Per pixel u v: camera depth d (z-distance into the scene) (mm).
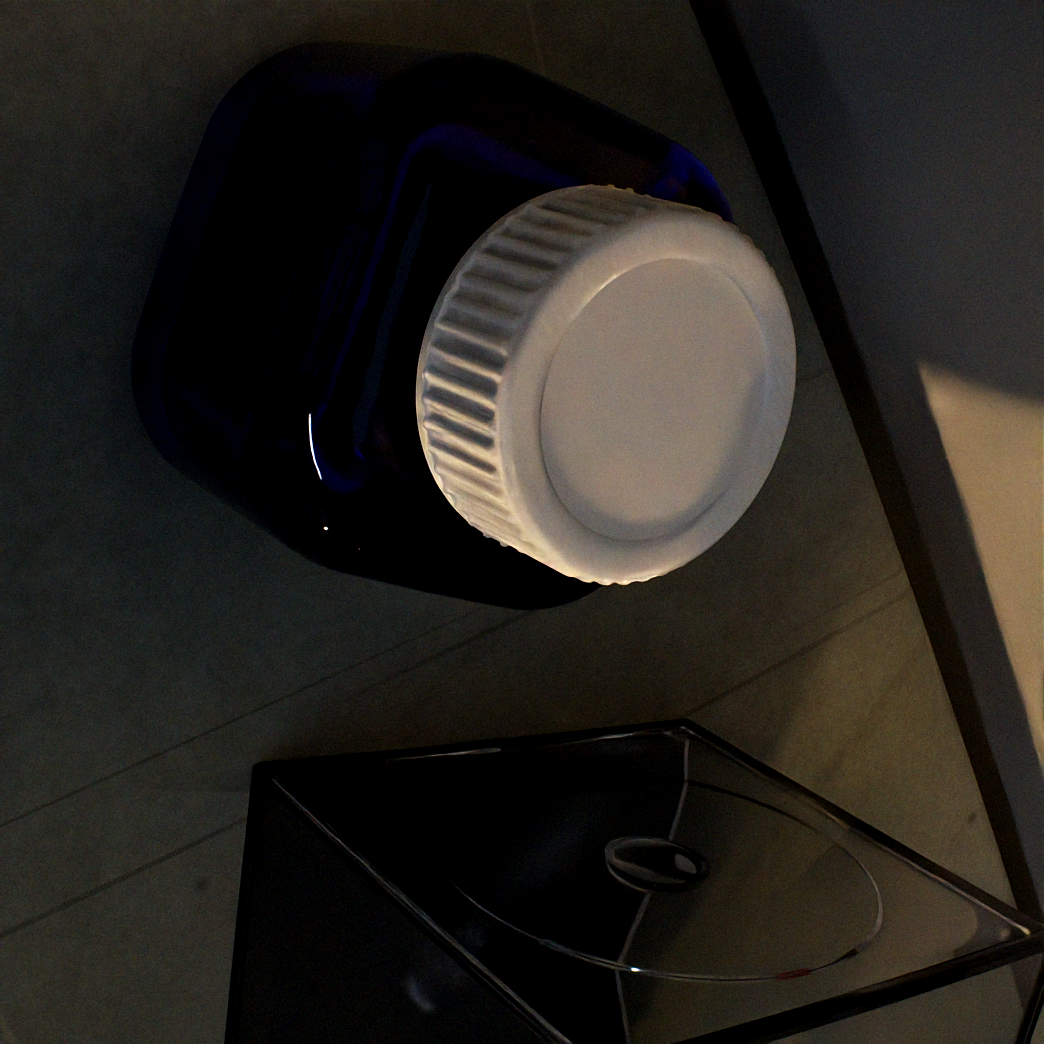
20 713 184
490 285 140
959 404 266
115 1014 204
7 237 167
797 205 264
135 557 188
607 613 234
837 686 270
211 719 200
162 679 194
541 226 142
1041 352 238
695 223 143
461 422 142
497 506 143
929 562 310
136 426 183
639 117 212
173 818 201
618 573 149
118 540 186
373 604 210
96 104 168
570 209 144
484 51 195
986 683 324
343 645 209
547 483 142
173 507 189
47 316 172
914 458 289
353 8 183
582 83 205
